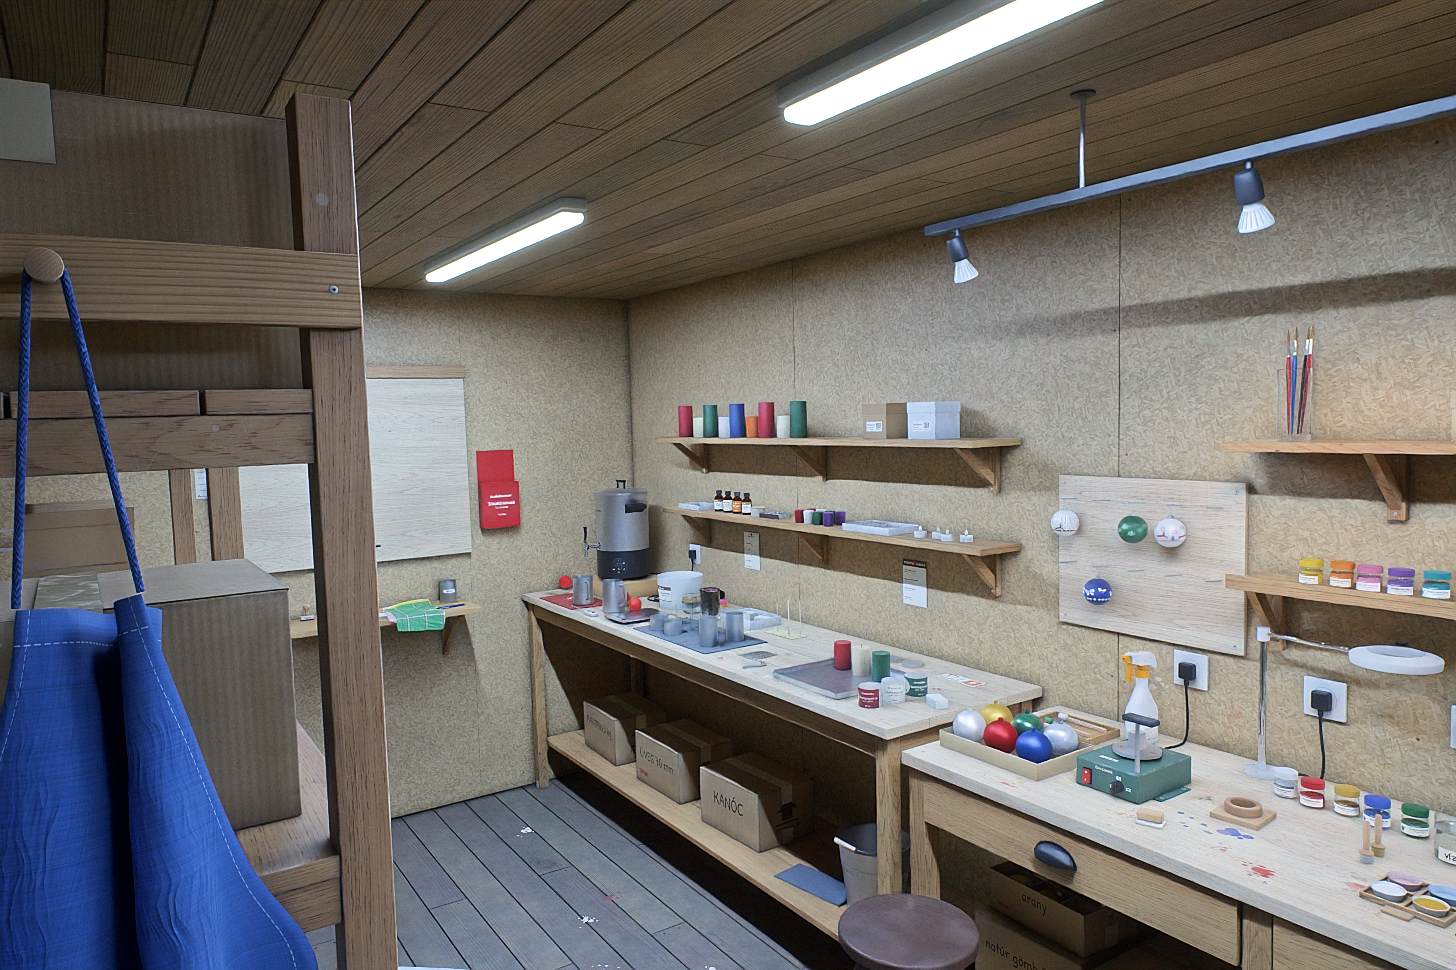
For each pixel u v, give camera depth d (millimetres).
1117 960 2164
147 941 680
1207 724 2310
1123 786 2009
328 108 794
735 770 3430
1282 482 2128
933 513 3014
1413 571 1844
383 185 2265
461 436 4160
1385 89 1774
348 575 820
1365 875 1673
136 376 794
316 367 798
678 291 4204
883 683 2601
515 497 4279
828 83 1559
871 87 1498
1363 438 1989
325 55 1462
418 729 4148
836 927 2743
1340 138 1388
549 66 1540
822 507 3471
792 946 3050
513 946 3097
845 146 2040
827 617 3489
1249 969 1665
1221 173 2196
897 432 2967
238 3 1277
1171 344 2322
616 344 4580
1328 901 1590
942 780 2238
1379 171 1934
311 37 1394
